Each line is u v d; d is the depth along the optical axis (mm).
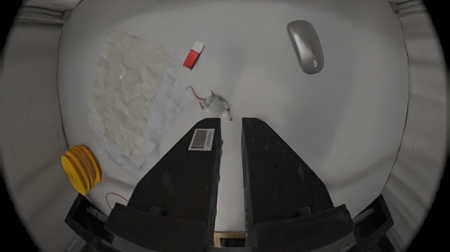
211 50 248
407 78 193
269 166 60
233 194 312
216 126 90
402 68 192
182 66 249
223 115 245
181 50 251
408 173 161
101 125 298
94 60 263
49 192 173
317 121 262
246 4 223
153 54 253
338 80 239
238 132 278
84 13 229
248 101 264
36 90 178
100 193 376
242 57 247
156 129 286
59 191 232
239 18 231
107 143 309
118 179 338
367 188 298
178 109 275
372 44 204
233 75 255
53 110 275
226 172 299
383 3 145
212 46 246
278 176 54
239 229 346
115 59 259
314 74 243
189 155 68
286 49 237
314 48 212
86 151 307
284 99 258
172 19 237
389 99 227
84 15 231
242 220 335
